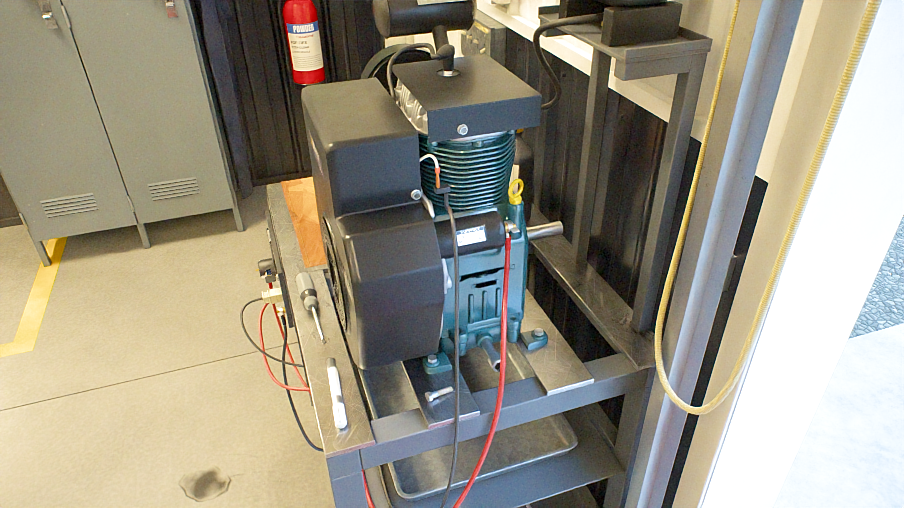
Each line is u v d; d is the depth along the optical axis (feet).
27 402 6.483
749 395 3.191
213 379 6.715
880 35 2.195
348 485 3.168
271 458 5.851
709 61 2.951
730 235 2.768
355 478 3.157
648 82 3.476
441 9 3.376
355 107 3.035
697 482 3.627
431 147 2.990
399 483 3.832
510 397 3.318
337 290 3.506
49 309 7.760
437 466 4.050
